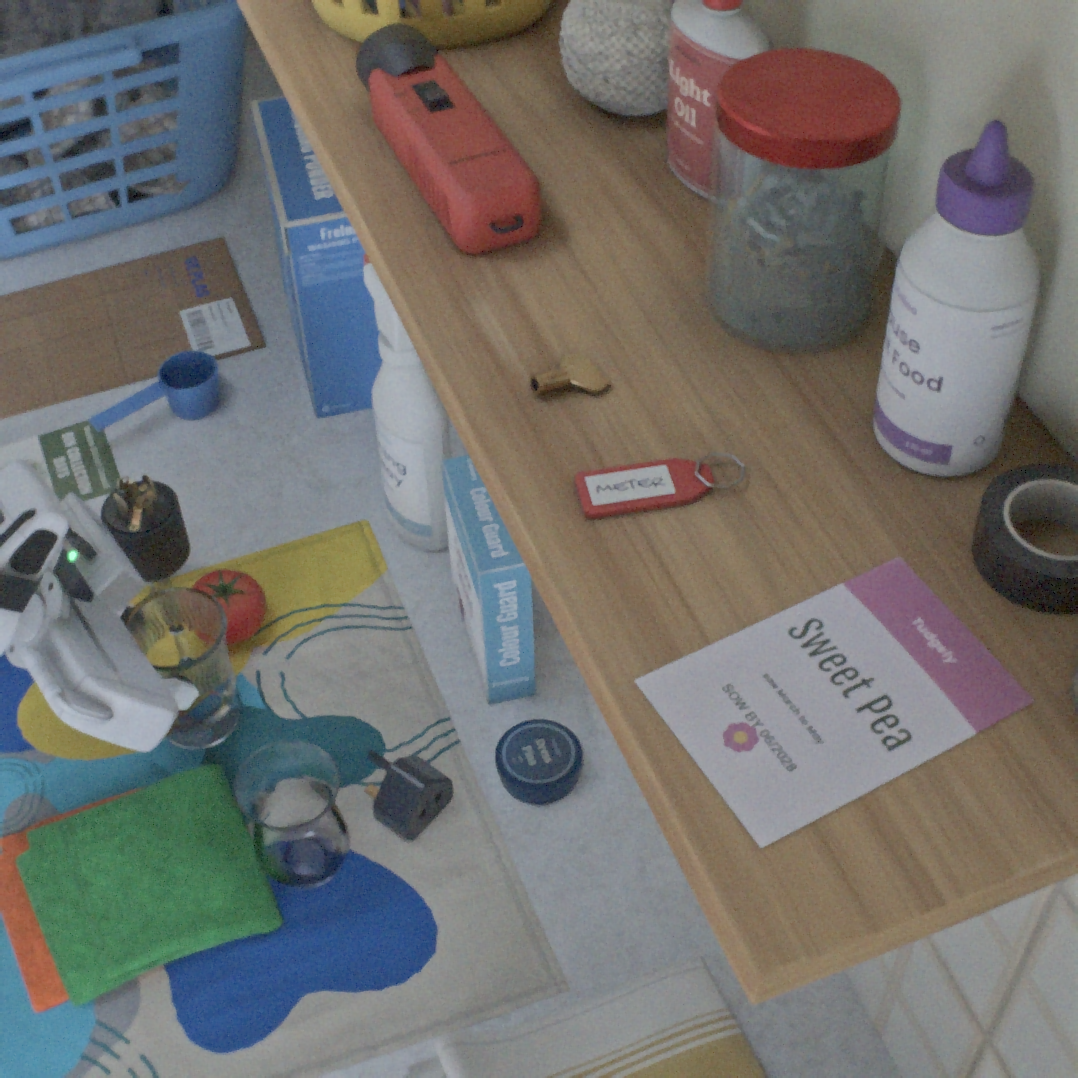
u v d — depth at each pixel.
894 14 0.619
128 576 0.951
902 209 0.662
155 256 1.504
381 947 0.998
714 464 0.591
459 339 0.645
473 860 1.042
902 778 0.492
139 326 1.431
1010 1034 0.762
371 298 1.266
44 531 0.912
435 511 1.200
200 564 1.232
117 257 1.514
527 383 0.625
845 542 0.562
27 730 1.123
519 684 1.122
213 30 1.401
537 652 1.163
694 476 0.583
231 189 1.586
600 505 0.574
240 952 0.997
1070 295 0.562
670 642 0.533
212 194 1.571
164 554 1.152
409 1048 0.950
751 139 0.572
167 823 1.047
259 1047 0.951
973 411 0.557
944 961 0.818
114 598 0.954
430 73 0.735
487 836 1.054
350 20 0.806
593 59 0.726
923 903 0.461
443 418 1.151
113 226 1.536
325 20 0.827
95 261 1.511
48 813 1.073
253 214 1.554
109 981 0.971
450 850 1.047
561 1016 0.921
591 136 0.747
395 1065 0.943
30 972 0.983
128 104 1.628
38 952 0.994
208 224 1.545
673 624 0.539
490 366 0.633
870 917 0.459
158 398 1.314
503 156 0.683
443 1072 0.903
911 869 0.470
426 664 1.157
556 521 0.573
